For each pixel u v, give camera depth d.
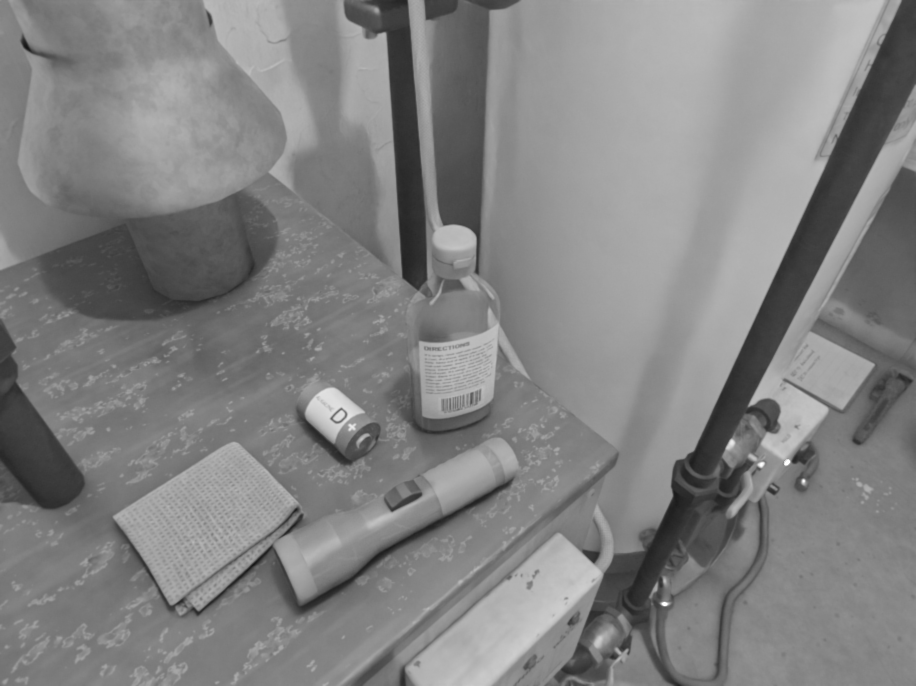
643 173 0.632
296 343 0.568
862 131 0.394
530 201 0.748
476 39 1.005
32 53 0.452
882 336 1.673
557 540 0.497
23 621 0.395
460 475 0.435
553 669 0.562
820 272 0.734
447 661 0.434
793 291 0.481
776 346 0.524
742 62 0.538
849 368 1.645
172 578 0.401
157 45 0.445
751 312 0.738
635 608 0.884
